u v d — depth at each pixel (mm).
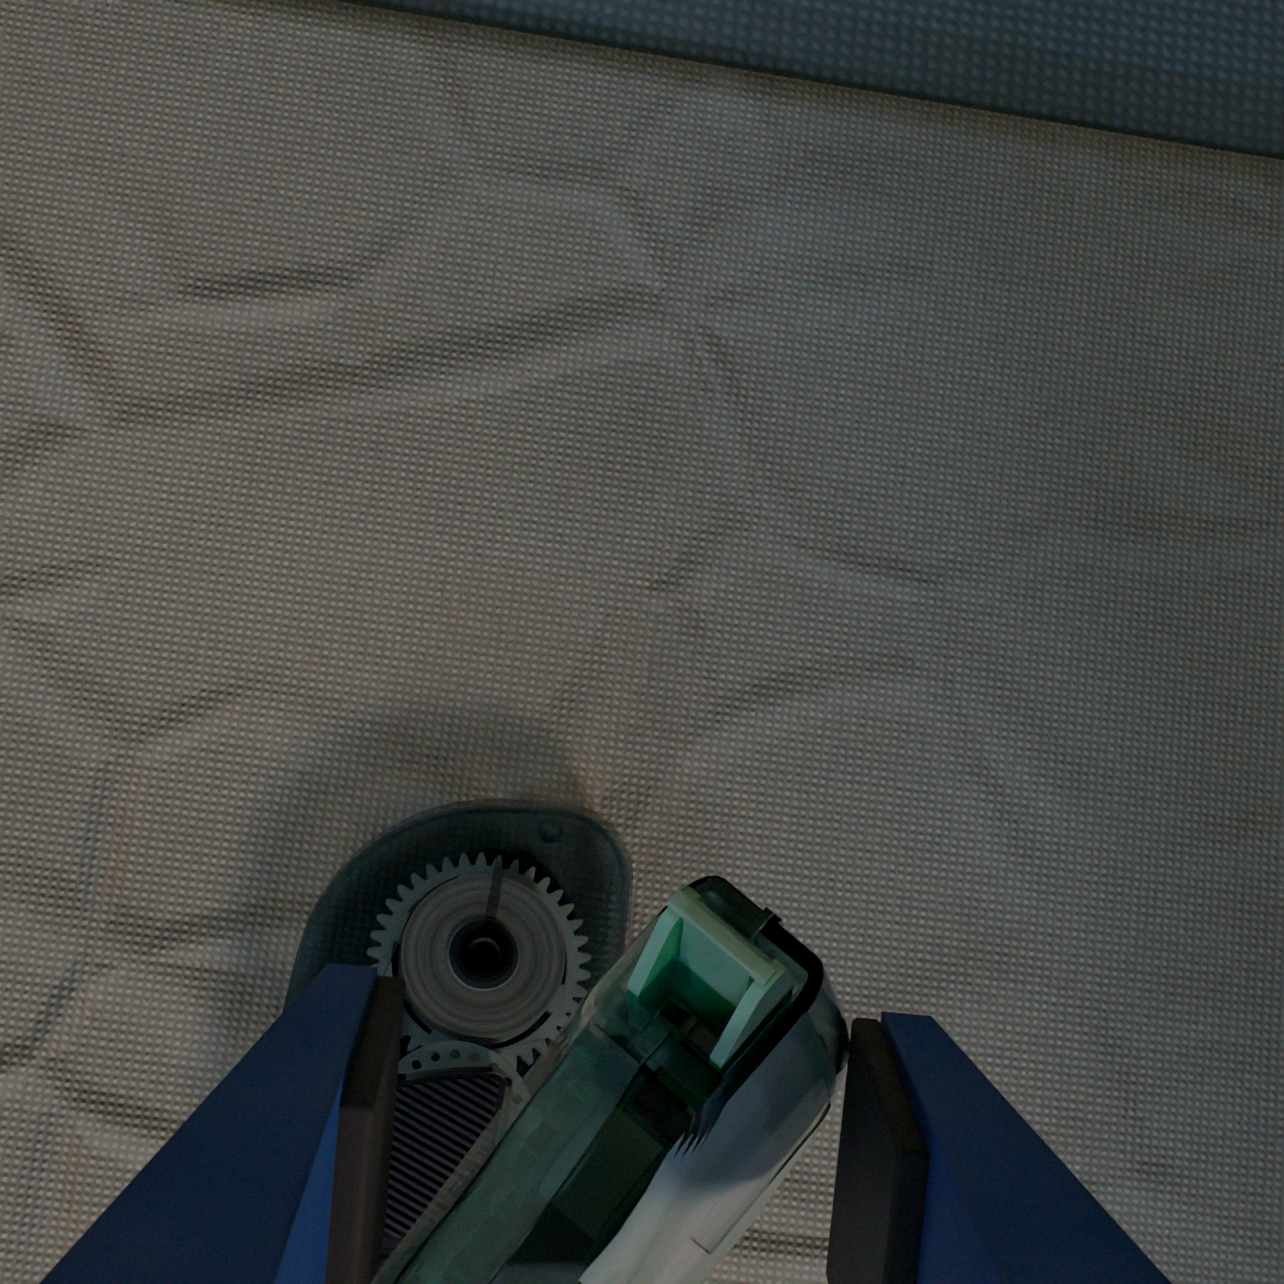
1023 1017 409
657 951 175
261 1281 140
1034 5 457
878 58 450
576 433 423
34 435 412
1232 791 422
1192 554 432
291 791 403
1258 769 424
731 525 423
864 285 435
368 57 433
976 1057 406
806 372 431
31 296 417
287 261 424
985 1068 406
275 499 414
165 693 404
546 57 438
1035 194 443
